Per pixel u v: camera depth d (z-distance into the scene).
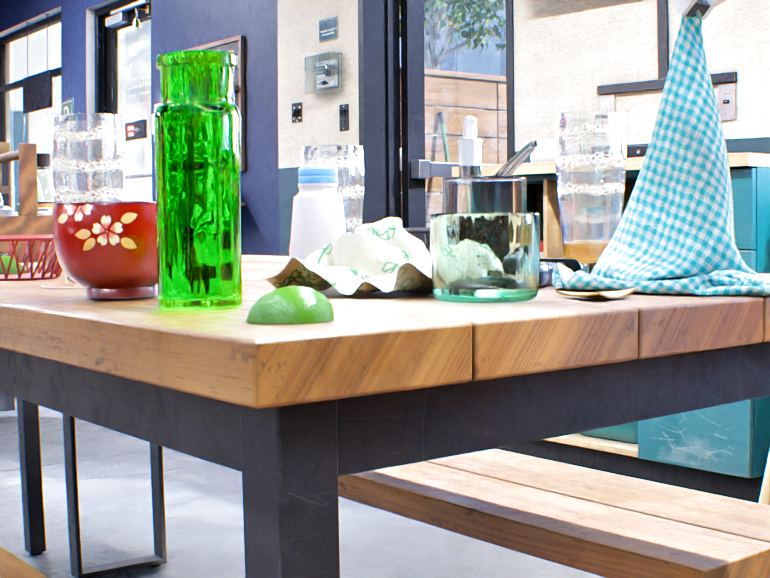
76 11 7.638
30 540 2.920
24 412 2.896
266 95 5.845
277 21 5.736
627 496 1.586
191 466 4.053
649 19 3.957
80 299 0.972
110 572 2.767
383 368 0.685
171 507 3.466
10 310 0.919
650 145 1.019
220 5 6.157
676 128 0.996
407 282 0.939
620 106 4.085
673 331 0.858
